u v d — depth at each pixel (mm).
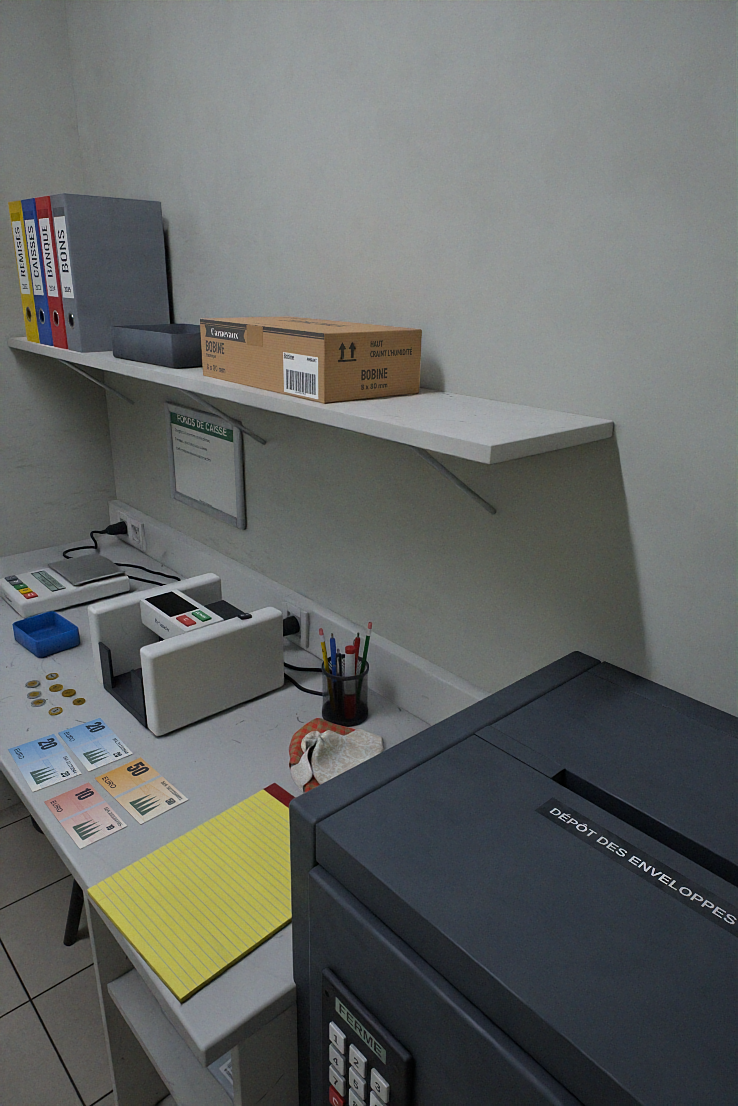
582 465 982
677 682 949
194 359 1347
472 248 1036
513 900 624
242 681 1316
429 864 660
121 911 894
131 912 893
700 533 882
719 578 877
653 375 882
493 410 985
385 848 678
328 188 1223
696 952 579
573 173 900
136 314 1613
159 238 1604
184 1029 771
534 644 1112
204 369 1243
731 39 744
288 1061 848
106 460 2123
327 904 698
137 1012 1148
